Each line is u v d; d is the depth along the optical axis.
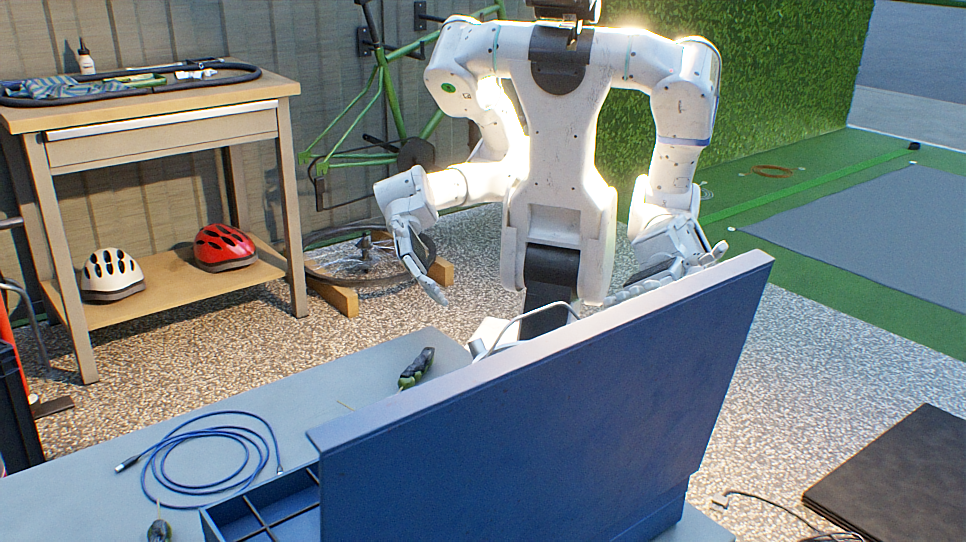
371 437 0.520
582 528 0.806
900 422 2.283
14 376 1.898
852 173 4.497
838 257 3.427
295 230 2.722
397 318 2.882
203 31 2.815
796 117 4.934
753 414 2.373
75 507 0.992
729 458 2.184
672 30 3.927
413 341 1.372
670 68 1.339
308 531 0.887
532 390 0.615
